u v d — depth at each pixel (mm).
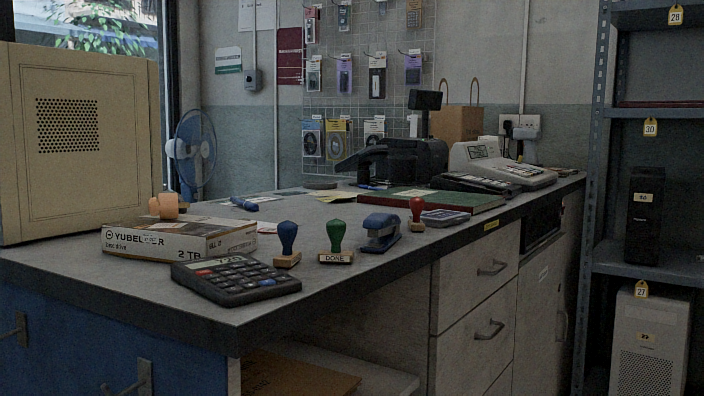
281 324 584
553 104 2252
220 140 3307
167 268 724
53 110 858
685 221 2045
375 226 812
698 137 1994
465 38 2422
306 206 1245
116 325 651
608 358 2245
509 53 2326
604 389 2041
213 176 3373
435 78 2519
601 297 2221
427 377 993
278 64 3000
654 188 1731
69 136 884
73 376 716
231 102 3224
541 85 2270
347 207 1238
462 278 1048
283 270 722
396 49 2609
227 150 3284
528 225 1431
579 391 1871
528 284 1466
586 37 2159
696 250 2004
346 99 2791
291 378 927
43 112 846
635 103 1754
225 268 658
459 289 1039
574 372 1873
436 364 978
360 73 2730
